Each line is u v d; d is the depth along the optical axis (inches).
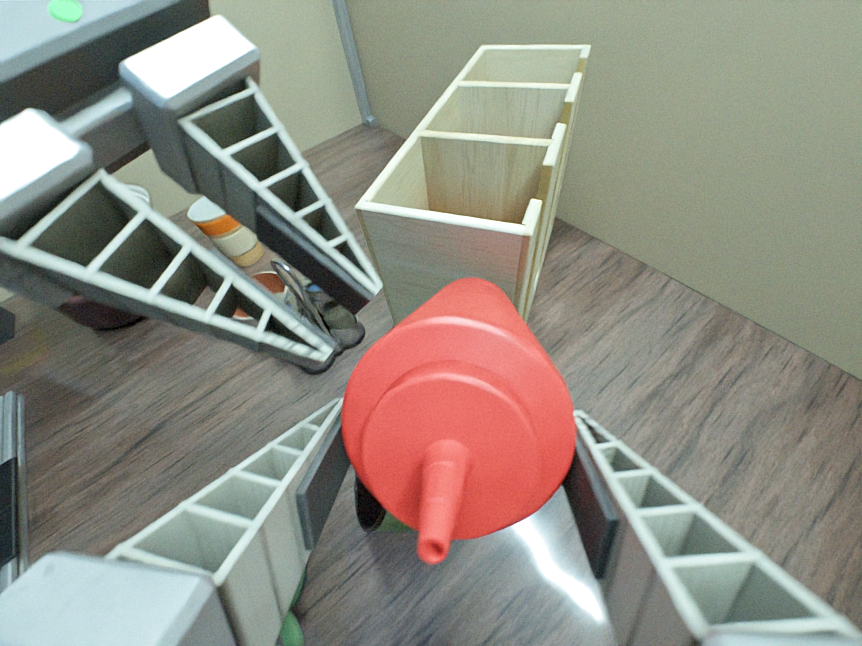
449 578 12.11
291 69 27.83
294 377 17.80
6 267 2.24
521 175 11.07
